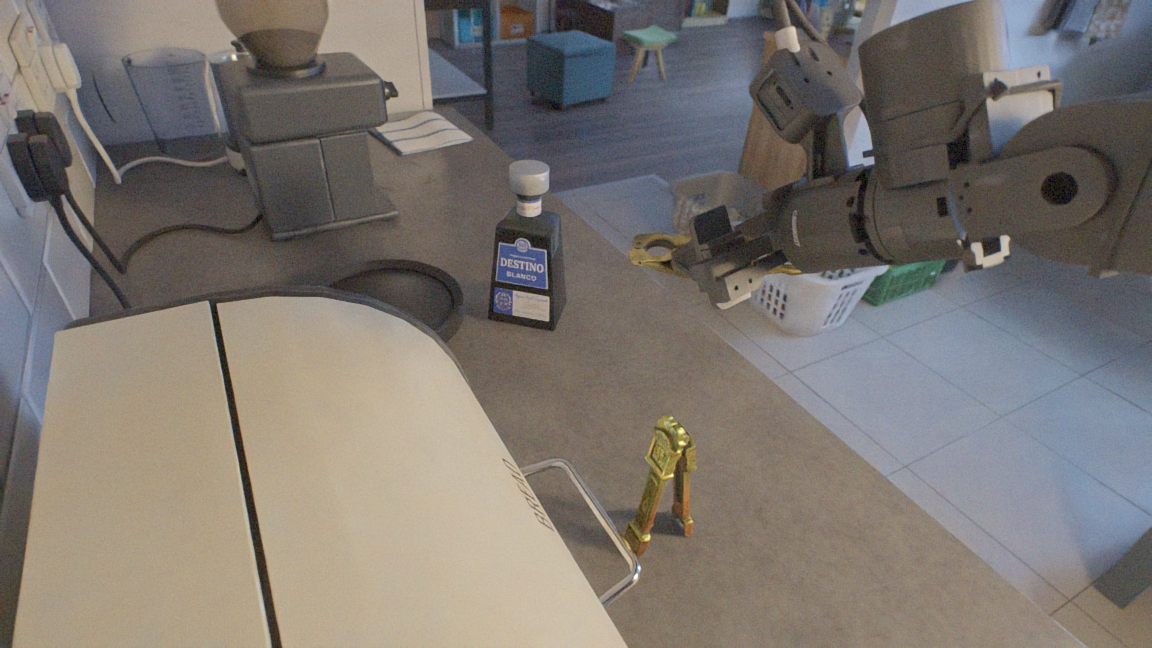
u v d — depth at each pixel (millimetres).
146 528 285
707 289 372
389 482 330
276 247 837
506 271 686
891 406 2016
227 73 768
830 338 2289
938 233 308
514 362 675
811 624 459
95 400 346
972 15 284
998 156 281
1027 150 259
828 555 506
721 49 5663
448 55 5055
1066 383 2154
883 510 544
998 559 1587
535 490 542
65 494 297
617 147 3668
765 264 397
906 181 310
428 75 1269
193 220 883
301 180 812
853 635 455
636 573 421
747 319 2358
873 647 448
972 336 2343
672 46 5664
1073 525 1682
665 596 471
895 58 300
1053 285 2663
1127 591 1473
